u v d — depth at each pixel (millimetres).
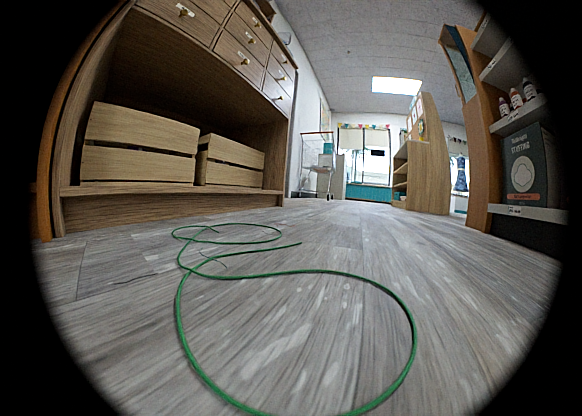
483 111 289
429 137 1421
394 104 3164
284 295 117
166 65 253
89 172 127
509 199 234
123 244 129
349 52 1840
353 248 245
